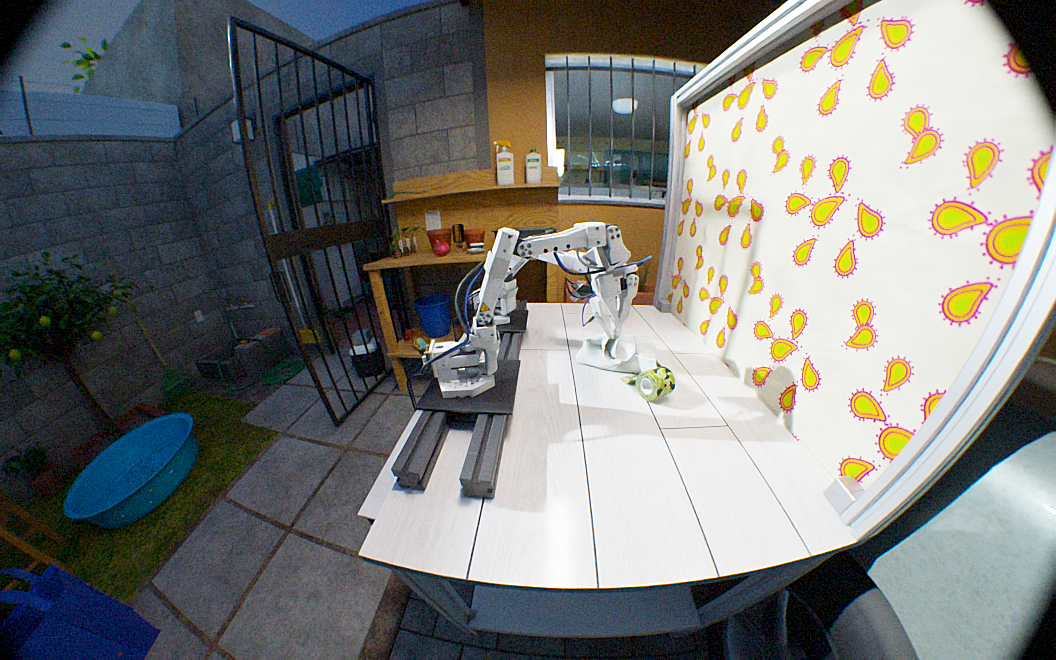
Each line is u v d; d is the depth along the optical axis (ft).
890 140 0.457
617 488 1.046
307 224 10.741
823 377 0.959
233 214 5.446
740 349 1.664
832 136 0.705
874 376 0.684
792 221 1.086
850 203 0.716
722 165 1.622
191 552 2.105
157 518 2.343
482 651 1.814
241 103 1.959
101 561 1.448
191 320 6.030
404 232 4.723
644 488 1.028
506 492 1.069
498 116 4.132
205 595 1.730
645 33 2.988
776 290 1.285
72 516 1.391
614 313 1.445
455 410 1.335
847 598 0.655
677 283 2.657
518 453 1.259
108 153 2.674
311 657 1.549
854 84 0.503
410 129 4.345
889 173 0.505
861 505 0.601
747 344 1.585
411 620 2.034
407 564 0.789
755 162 1.273
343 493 3.366
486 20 3.182
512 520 0.953
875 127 0.496
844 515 0.665
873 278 0.671
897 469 0.491
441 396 1.435
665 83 5.605
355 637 1.804
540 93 3.841
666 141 11.162
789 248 1.142
